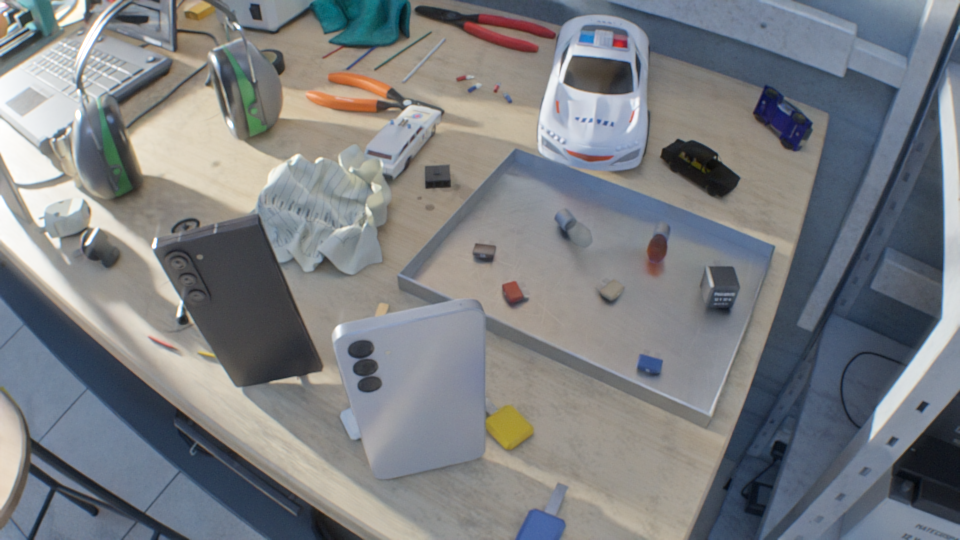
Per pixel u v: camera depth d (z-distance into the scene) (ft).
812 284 3.088
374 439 1.302
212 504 4.383
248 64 2.095
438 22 2.944
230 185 2.160
